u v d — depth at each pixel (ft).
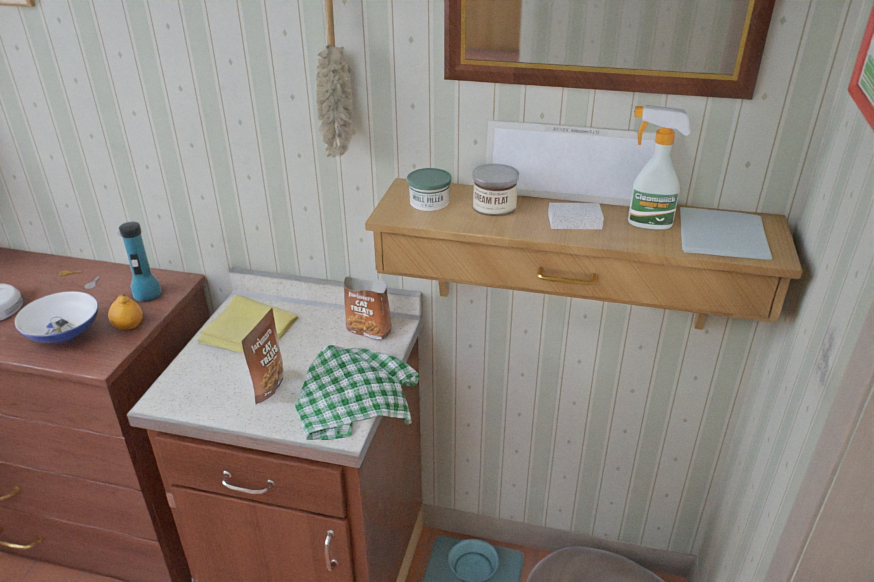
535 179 4.871
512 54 4.521
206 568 5.661
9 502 6.243
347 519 4.959
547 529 6.786
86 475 5.735
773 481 4.436
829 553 3.678
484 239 4.509
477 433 6.373
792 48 4.151
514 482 6.588
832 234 3.940
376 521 5.336
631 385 5.691
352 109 4.951
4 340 5.364
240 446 4.863
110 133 5.620
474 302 5.632
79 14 5.140
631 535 6.586
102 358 5.175
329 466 4.700
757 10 4.044
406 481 6.165
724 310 4.422
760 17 4.054
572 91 4.584
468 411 6.259
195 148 5.502
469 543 6.828
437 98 4.825
